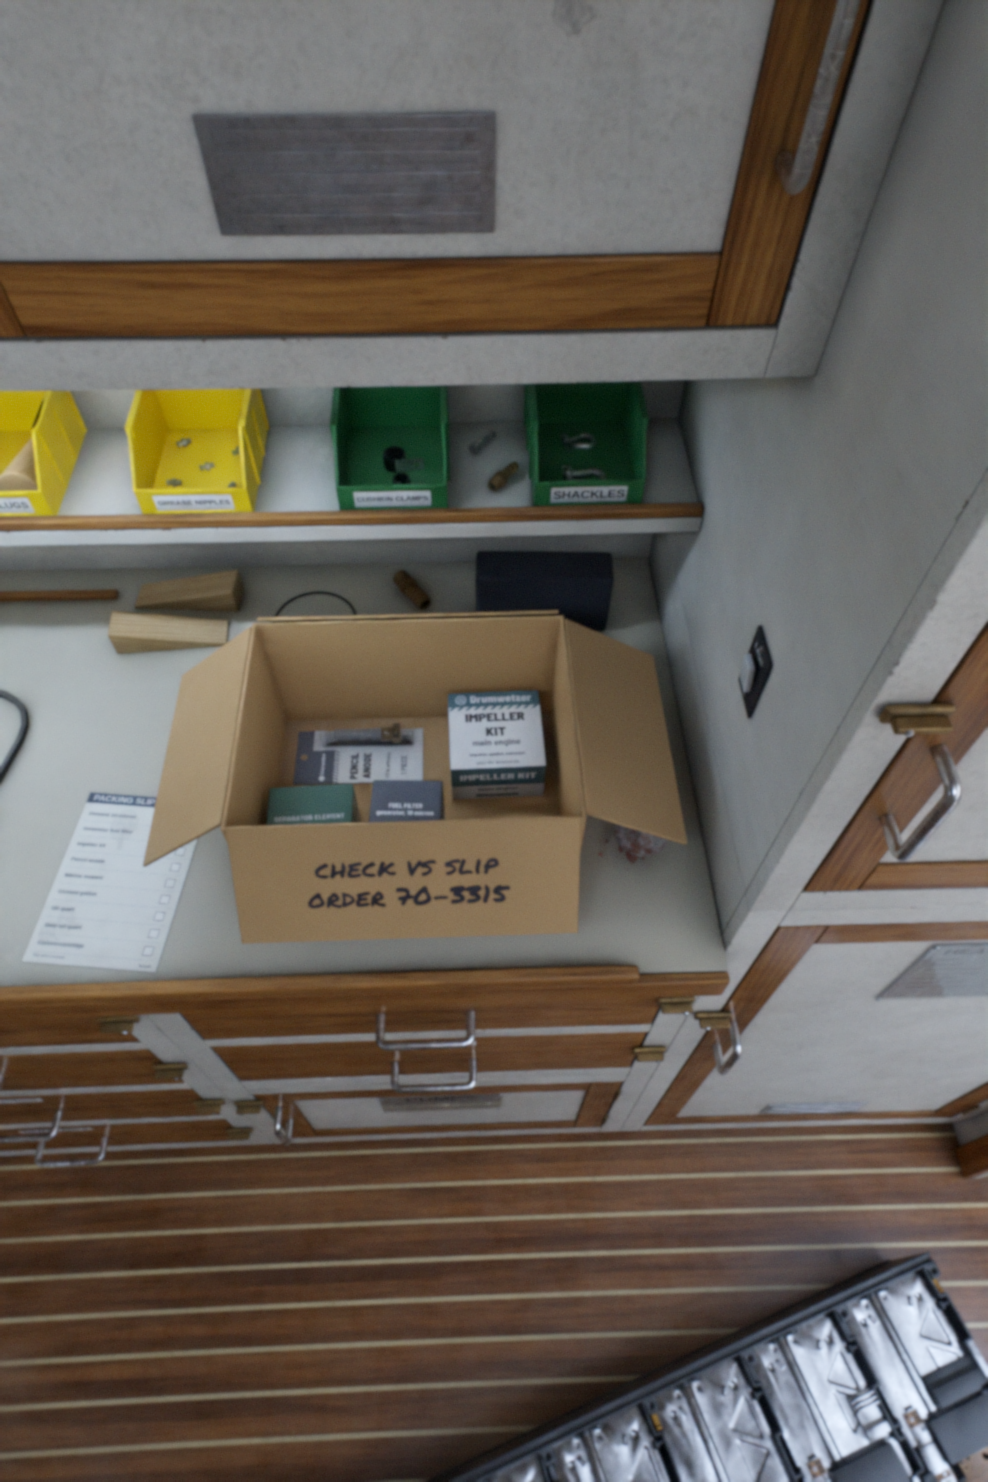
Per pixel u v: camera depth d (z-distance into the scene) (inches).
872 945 34.36
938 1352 51.84
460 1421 54.35
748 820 30.72
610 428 38.36
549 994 33.68
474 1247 59.41
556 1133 63.35
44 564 45.03
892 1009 41.03
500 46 17.97
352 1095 50.59
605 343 23.02
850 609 22.18
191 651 42.31
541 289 21.81
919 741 22.45
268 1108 52.41
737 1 17.54
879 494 20.52
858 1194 61.24
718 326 22.97
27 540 35.27
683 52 18.16
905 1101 56.66
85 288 21.49
